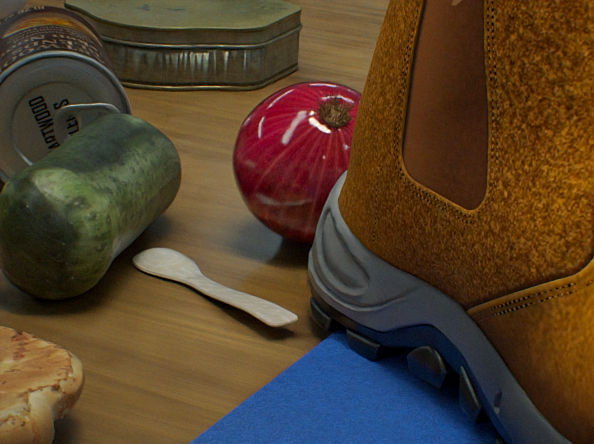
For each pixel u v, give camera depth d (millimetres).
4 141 765
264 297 681
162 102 963
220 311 664
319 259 635
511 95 521
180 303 669
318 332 649
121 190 674
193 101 969
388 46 580
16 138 767
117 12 1008
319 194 696
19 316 646
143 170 702
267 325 652
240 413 564
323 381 592
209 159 860
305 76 1041
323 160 694
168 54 980
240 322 654
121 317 652
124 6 1026
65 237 634
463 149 542
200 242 739
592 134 506
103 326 642
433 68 551
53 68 759
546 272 512
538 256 513
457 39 537
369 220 603
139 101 963
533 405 520
